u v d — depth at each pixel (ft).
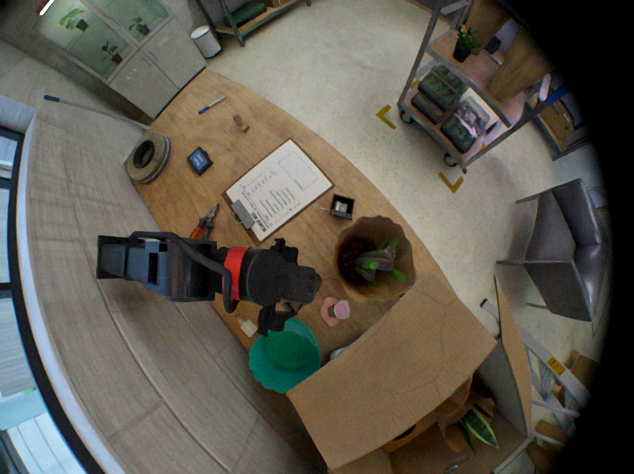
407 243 1.002
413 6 2.611
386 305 1.626
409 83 2.485
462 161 2.732
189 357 1.408
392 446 1.323
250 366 1.635
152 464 0.623
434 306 0.794
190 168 2.270
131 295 1.361
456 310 0.705
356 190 1.703
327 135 4.347
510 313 0.660
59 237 1.041
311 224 1.846
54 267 0.895
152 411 0.865
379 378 0.849
